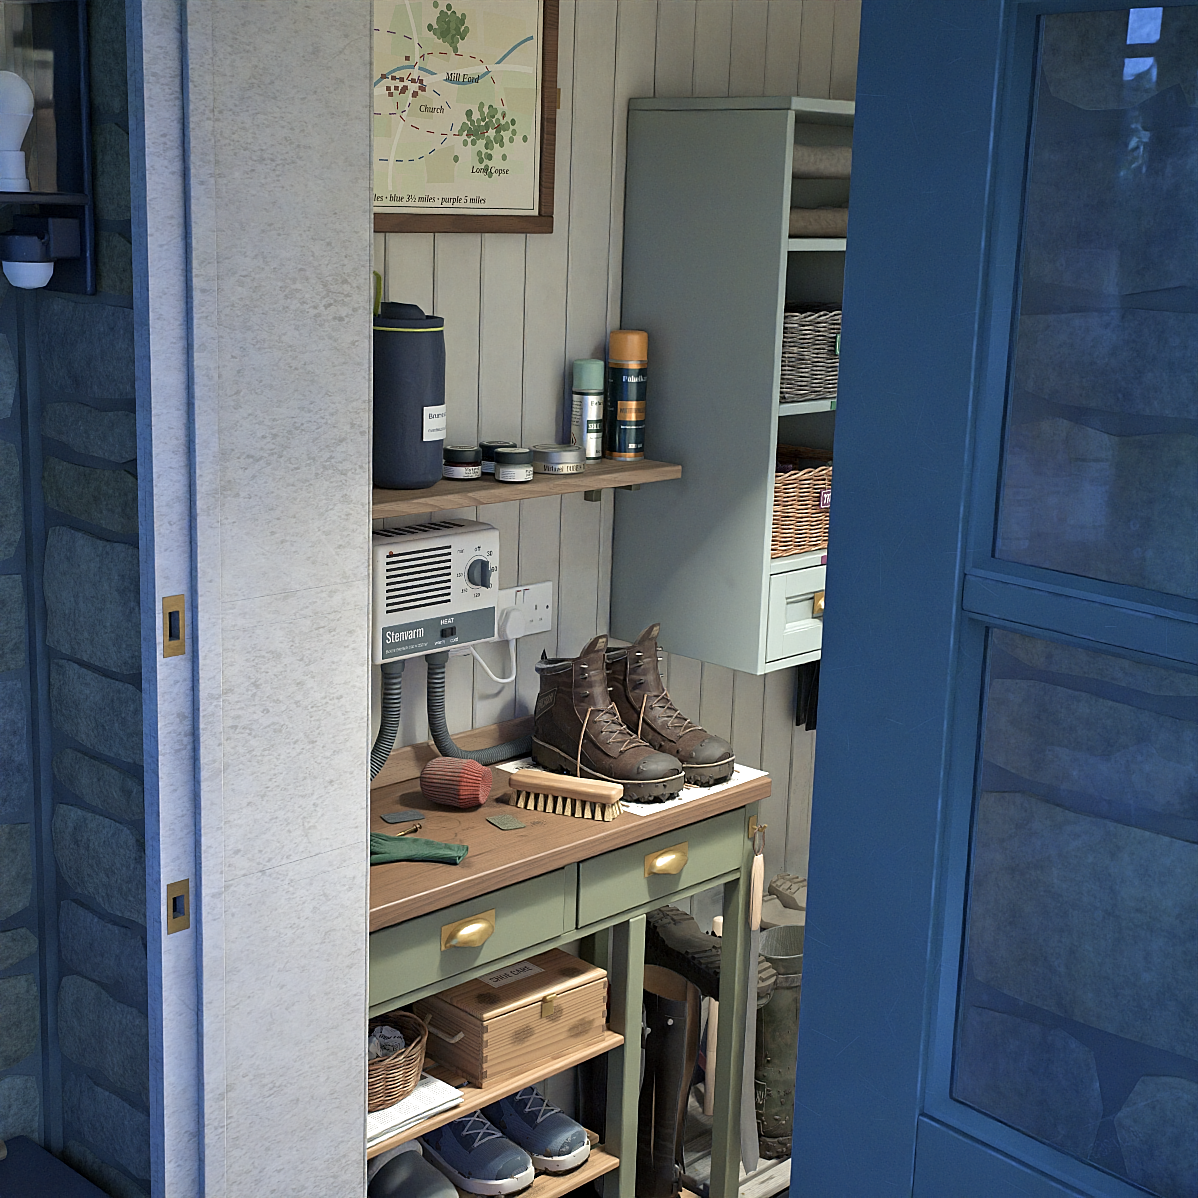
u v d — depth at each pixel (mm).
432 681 2900
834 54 3443
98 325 2081
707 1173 3322
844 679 1250
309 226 2120
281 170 2079
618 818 2813
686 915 3366
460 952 2599
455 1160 2856
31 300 2174
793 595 3070
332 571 2232
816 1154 1325
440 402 2726
